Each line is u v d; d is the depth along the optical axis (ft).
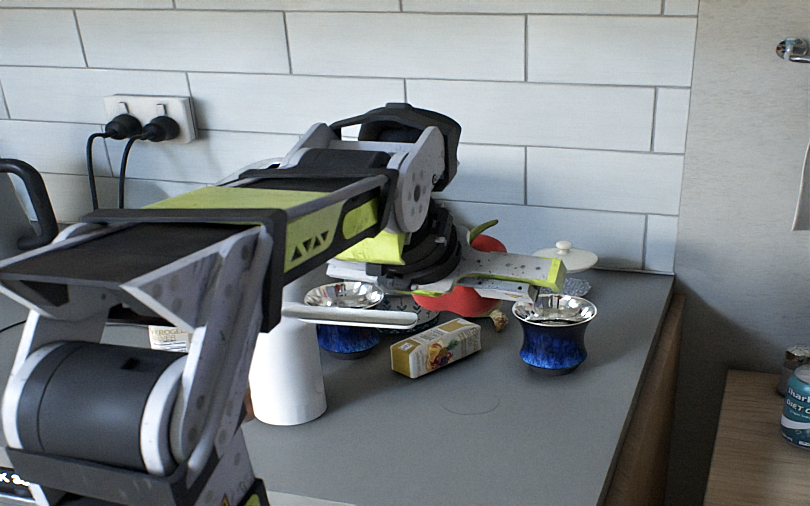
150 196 5.121
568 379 3.632
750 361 4.577
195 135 4.800
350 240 1.605
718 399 4.734
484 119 4.349
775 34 3.811
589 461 3.152
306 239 1.422
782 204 4.148
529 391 3.564
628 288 4.340
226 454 1.311
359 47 4.349
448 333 3.715
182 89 4.730
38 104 5.028
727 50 3.894
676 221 4.329
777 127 3.990
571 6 3.986
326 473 3.144
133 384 1.167
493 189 4.512
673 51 3.958
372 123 2.136
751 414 4.204
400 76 4.362
